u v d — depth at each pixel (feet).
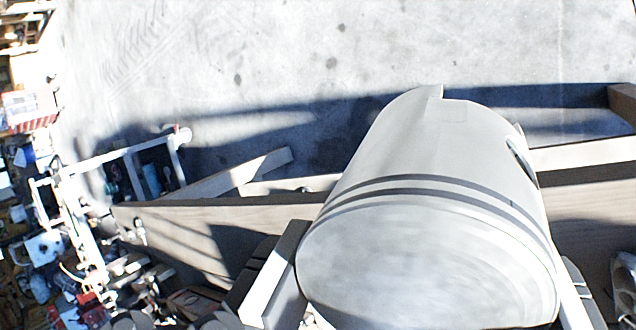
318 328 1.272
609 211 0.646
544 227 0.167
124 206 2.785
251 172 4.216
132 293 2.584
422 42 3.252
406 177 0.179
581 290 0.187
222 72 5.270
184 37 5.642
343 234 0.187
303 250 0.215
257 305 0.201
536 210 0.172
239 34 4.783
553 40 2.463
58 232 13.341
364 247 0.181
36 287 12.913
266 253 0.269
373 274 0.185
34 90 11.815
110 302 4.870
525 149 0.243
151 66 6.674
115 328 0.169
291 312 0.237
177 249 2.246
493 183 0.169
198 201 1.984
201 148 6.312
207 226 1.837
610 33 2.115
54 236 13.221
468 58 3.018
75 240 4.909
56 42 11.695
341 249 0.192
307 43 4.117
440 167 0.180
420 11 3.151
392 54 3.499
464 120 0.232
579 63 2.376
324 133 4.402
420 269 0.168
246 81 4.991
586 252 0.706
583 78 2.392
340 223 0.186
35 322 17.800
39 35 14.012
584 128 2.507
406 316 0.190
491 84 2.959
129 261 2.713
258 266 0.255
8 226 21.665
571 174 0.752
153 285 2.348
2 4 8.420
